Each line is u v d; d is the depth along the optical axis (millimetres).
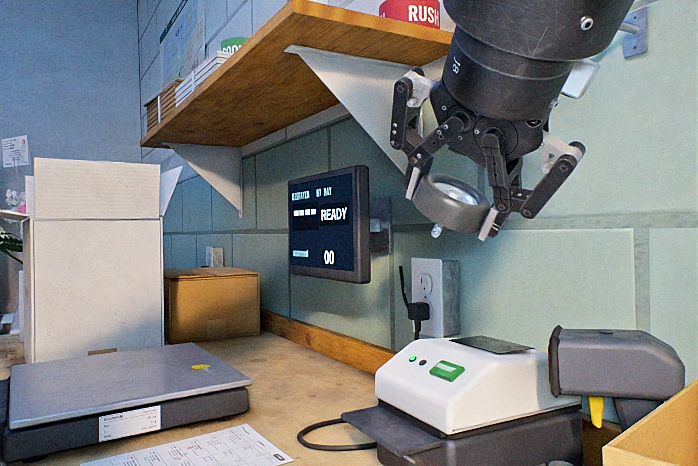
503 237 716
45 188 939
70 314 968
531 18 269
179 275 1307
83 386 735
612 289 583
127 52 3123
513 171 384
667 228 534
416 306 774
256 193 1528
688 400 364
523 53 283
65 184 954
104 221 1000
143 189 1026
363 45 754
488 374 498
